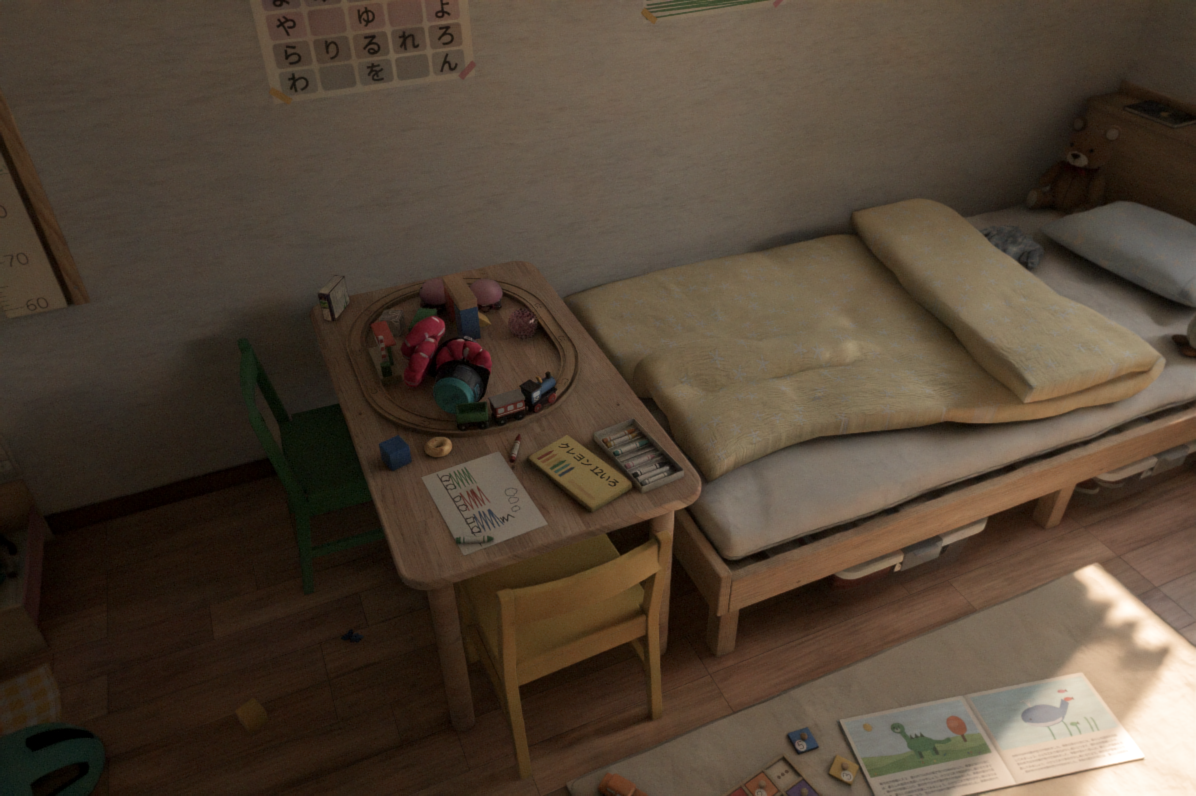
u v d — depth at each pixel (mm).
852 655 1932
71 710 1840
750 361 2016
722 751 1751
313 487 1933
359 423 1775
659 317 2241
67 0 1645
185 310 2053
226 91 1834
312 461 2000
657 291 2337
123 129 1797
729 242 2594
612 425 1765
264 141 1918
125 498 2250
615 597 1690
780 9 2243
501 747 1767
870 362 2078
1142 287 2481
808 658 1927
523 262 2285
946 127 2689
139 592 2083
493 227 2255
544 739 1780
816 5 2279
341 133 1973
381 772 1727
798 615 2017
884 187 2722
